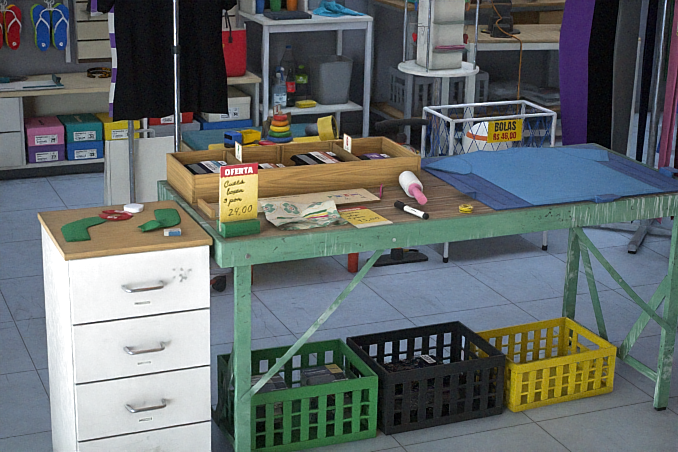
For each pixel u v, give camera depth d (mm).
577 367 4212
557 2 6938
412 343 4035
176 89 4549
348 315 4647
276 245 3213
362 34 7201
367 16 6740
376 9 7190
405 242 3360
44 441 3654
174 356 3235
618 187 3704
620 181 3768
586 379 4000
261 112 6746
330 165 3593
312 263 5186
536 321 4634
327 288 4912
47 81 6321
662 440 3751
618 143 5263
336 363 3940
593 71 5198
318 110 6781
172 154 3662
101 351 3151
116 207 3426
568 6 5375
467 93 6348
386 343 4404
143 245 3126
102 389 3183
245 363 3312
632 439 3753
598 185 3719
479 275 5095
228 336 4431
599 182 3752
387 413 3715
